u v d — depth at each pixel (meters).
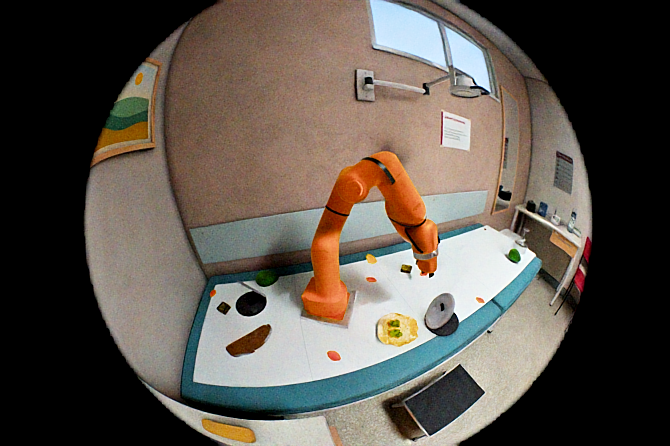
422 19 0.526
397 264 0.828
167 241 0.516
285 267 0.840
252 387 0.321
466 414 0.406
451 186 1.003
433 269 0.470
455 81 0.393
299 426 0.146
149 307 0.318
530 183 1.349
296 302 0.640
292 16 0.405
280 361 0.415
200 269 0.752
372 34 0.550
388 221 0.949
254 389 0.317
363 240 0.968
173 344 0.361
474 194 1.089
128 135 0.241
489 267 0.713
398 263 0.834
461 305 0.550
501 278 0.624
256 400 0.285
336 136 0.712
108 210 0.198
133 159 0.304
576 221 0.659
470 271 0.715
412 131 0.789
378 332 0.495
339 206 0.553
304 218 0.811
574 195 0.661
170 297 0.454
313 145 0.703
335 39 0.514
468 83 0.372
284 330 0.521
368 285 0.715
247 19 0.349
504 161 1.073
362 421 0.566
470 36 0.565
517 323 0.879
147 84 0.232
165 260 0.481
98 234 0.145
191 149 0.552
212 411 0.309
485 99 0.809
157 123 0.405
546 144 0.948
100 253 0.145
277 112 0.607
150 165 0.411
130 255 0.290
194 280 0.669
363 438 0.451
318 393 0.329
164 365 0.252
